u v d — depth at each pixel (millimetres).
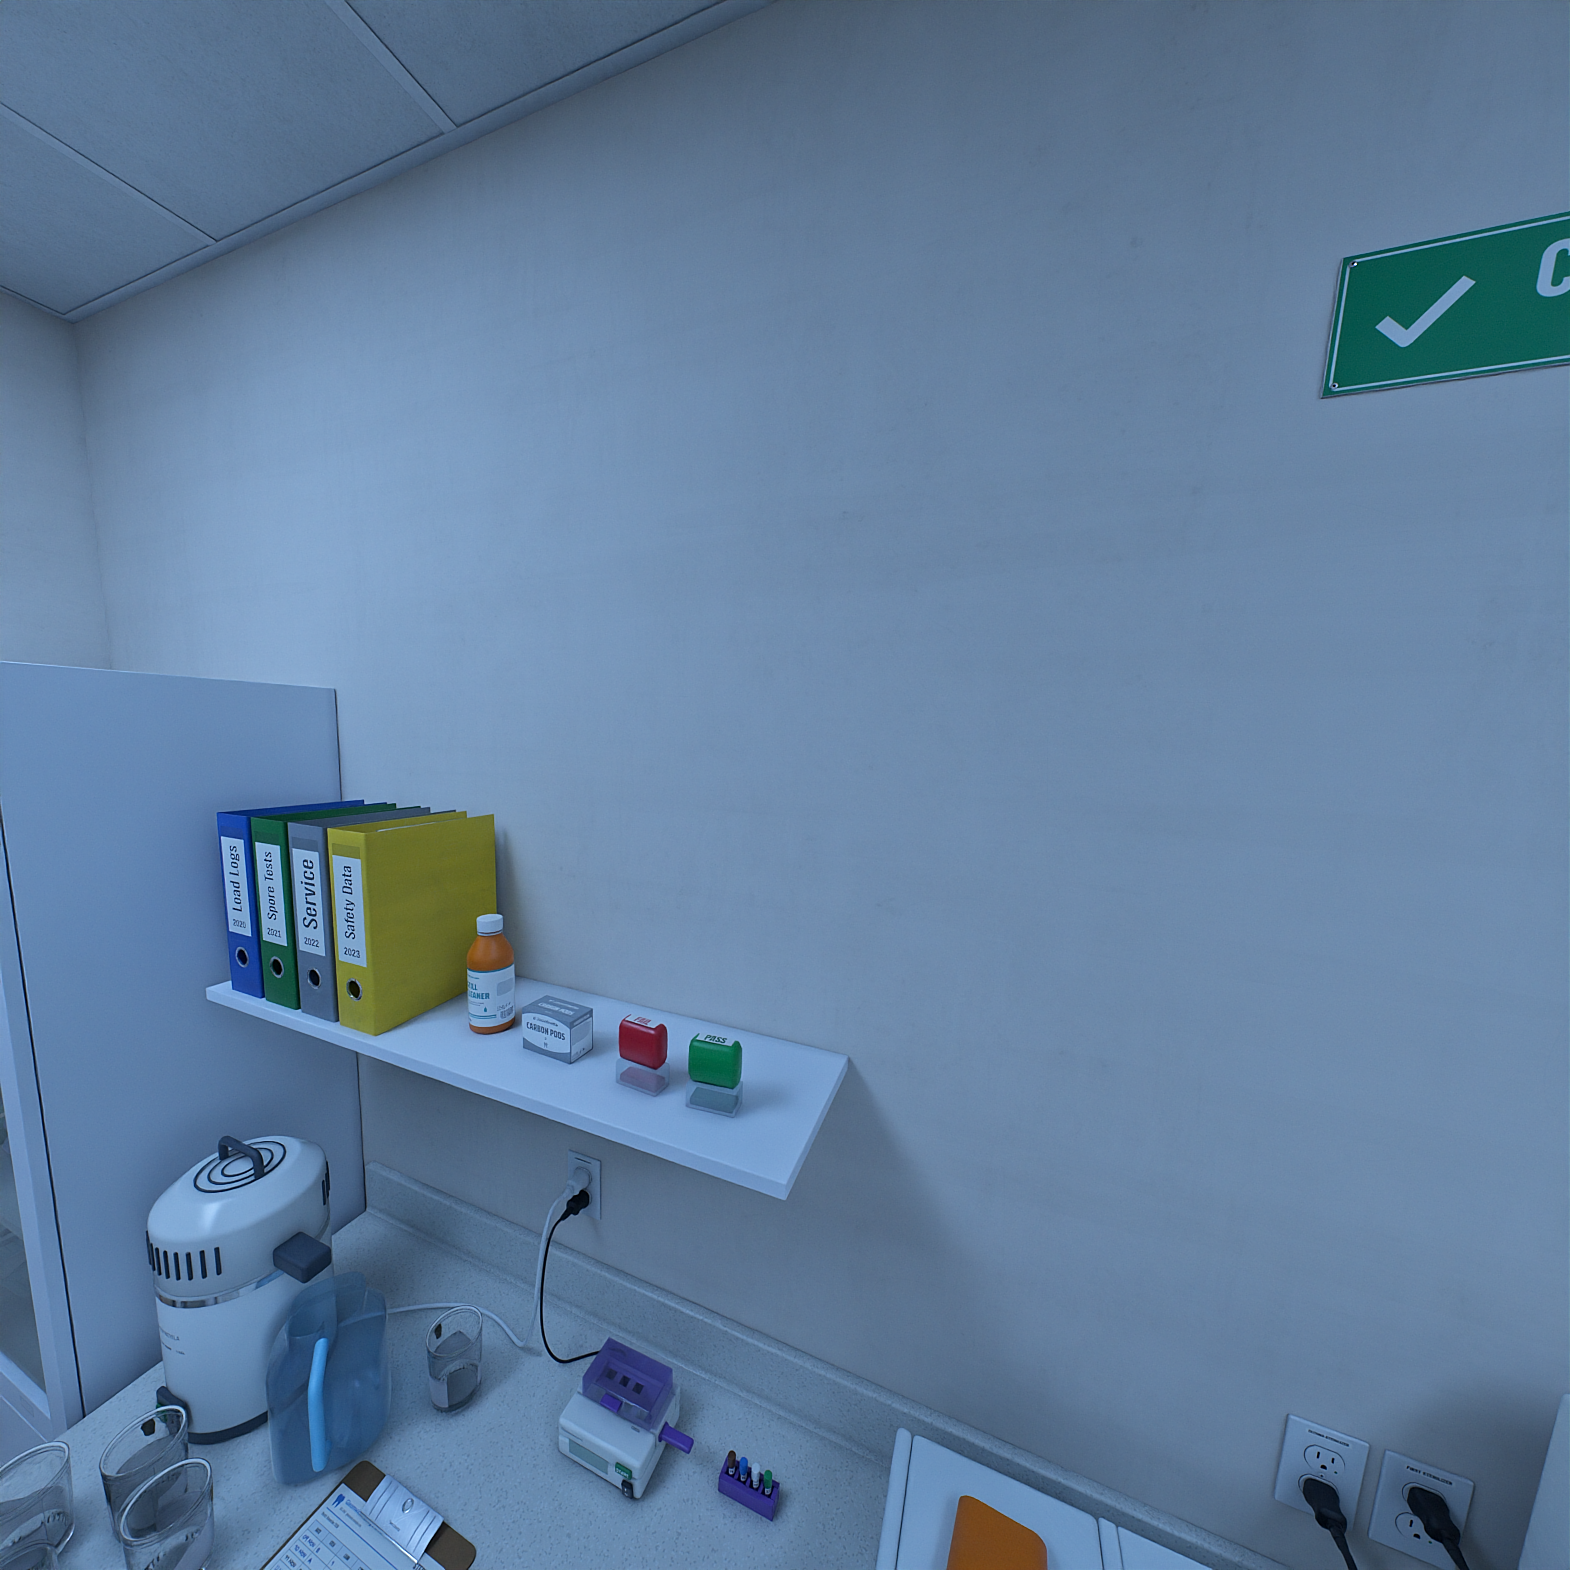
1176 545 618
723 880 866
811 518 759
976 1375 803
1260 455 584
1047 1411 772
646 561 856
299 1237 871
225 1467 817
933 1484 692
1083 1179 723
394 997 847
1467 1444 609
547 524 914
